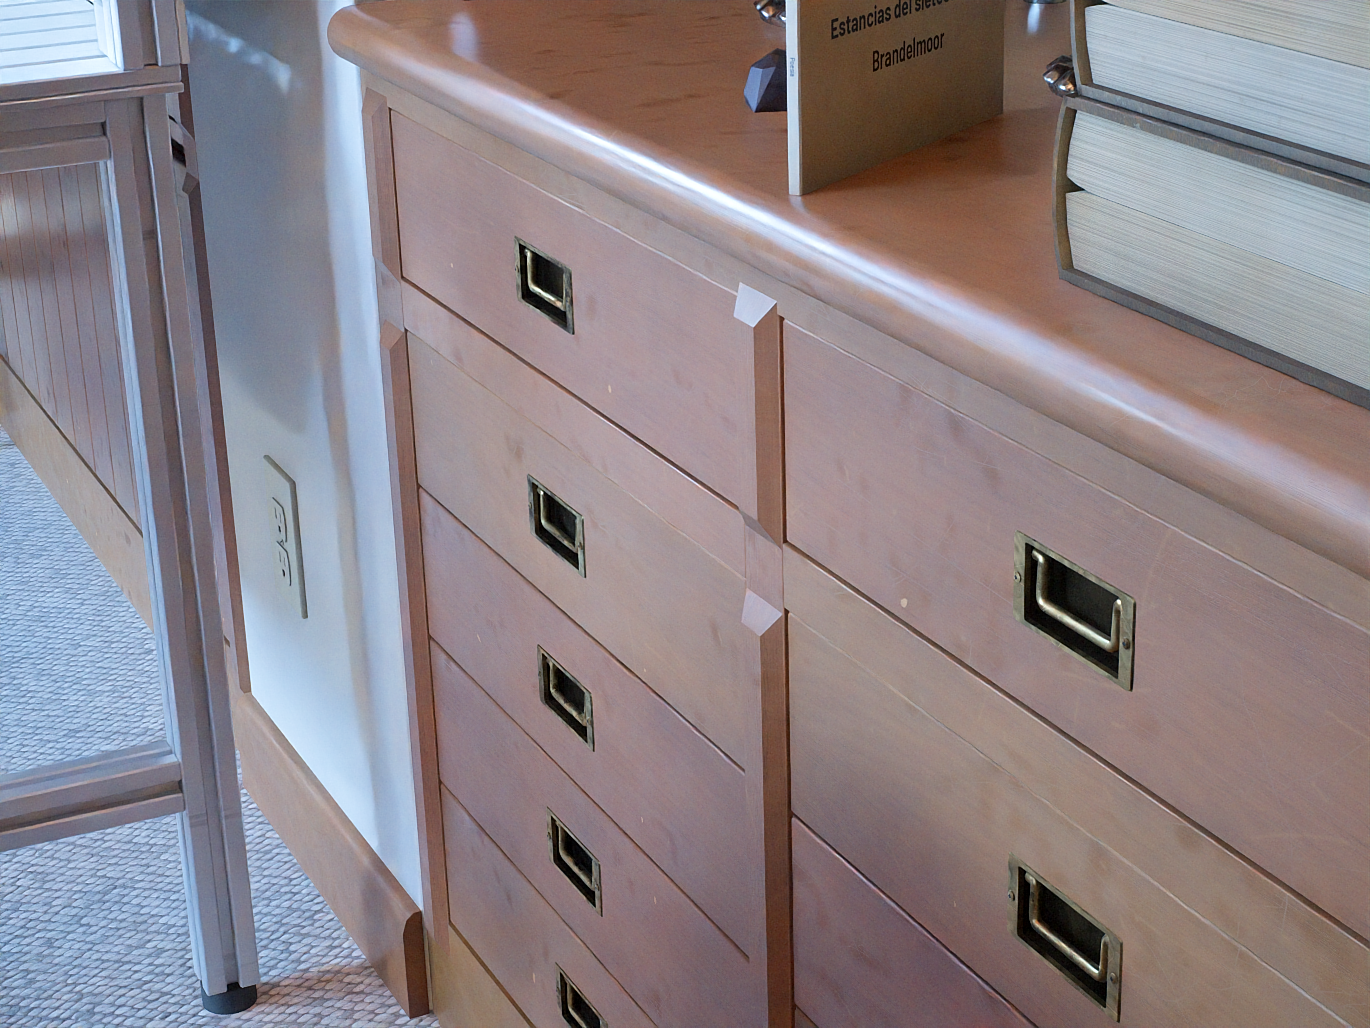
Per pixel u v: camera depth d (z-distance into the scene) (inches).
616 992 60.86
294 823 84.25
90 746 93.49
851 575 45.48
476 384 61.79
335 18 63.84
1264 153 34.39
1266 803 35.27
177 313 68.43
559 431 57.21
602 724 58.31
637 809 57.31
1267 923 35.73
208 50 78.23
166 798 72.99
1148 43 36.64
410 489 67.74
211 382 85.12
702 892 54.71
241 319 80.69
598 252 53.29
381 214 65.06
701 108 51.59
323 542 76.82
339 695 78.45
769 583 48.61
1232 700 35.54
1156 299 37.41
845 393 44.38
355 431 71.57
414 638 69.44
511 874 66.50
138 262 67.52
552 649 60.42
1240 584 34.86
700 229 46.28
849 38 45.00
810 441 45.96
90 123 65.84
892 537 43.80
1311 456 31.95
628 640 55.87
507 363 59.45
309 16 68.21
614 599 56.17
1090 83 38.09
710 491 50.42
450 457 64.62
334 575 76.39
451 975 73.22
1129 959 39.33
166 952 79.69
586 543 57.08
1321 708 33.73
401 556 68.88
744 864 52.35
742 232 44.70
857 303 41.33
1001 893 42.65
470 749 67.68
